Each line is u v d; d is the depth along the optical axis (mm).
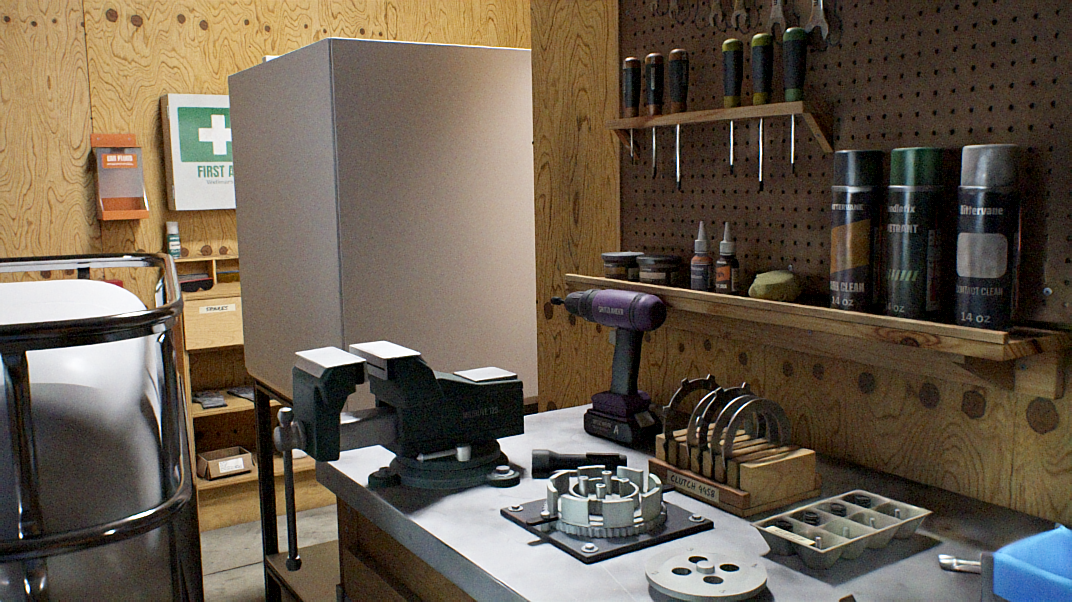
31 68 3449
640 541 1088
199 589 1192
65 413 1029
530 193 2251
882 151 1282
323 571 2672
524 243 2256
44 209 3516
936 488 1270
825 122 1336
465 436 1353
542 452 1358
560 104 1958
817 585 981
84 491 1033
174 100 3591
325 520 3719
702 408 1277
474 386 1352
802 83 1346
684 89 1548
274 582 2826
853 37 1305
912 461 1313
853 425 1394
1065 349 1121
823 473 1342
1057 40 1073
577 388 1995
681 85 1545
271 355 2512
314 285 2166
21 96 3440
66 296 1495
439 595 1189
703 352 1655
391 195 2065
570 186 1953
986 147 1065
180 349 3499
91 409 1048
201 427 3904
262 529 2807
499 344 2248
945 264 1216
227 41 3809
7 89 3415
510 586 993
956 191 1195
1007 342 1031
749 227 1502
